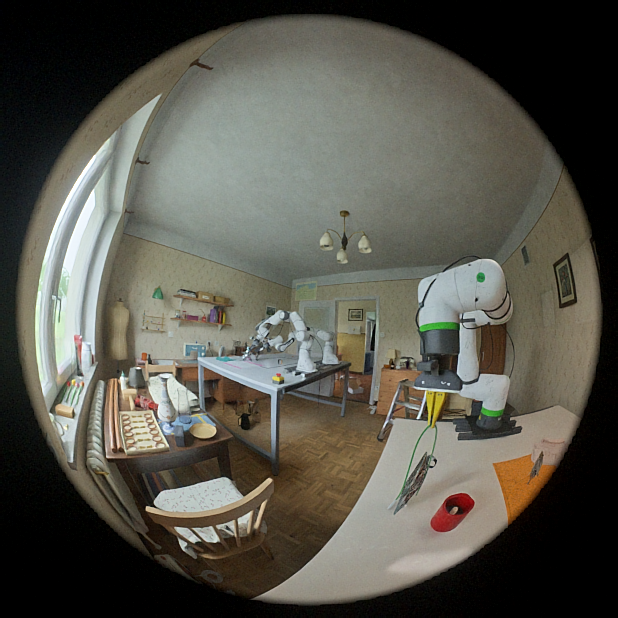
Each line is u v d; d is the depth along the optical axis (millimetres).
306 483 1091
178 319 2106
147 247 1783
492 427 405
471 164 686
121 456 258
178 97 319
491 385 492
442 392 300
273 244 2660
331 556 111
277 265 3587
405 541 109
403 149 841
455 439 498
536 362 723
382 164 1044
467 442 438
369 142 860
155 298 1874
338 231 2187
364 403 3143
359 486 1021
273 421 1233
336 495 932
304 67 320
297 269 3775
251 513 271
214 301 2697
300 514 717
